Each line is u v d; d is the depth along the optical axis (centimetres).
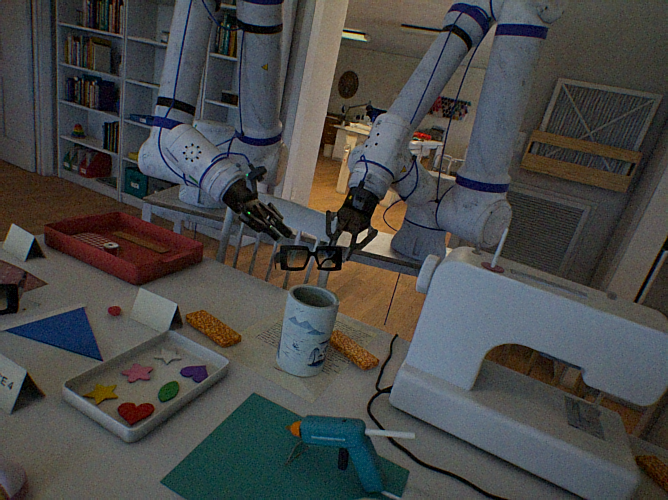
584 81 233.1
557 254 257.7
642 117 221.1
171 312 76.7
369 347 87.2
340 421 52.5
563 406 67.7
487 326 62.4
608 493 57.8
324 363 75.8
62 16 353.5
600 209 243.6
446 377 67.1
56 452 50.2
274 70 124.0
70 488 46.5
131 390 61.6
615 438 62.7
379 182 97.0
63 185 378.9
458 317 64.0
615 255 215.6
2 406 54.3
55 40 362.1
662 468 68.4
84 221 107.8
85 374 60.3
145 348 70.0
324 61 354.5
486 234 127.2
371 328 95.0
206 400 63.3
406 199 110.7
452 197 132.7
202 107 308.1
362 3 599.7
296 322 69.8
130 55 331.5
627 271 209.6
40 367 62.5
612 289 214.2
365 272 334.3
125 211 349.6
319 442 52.9
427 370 68.3
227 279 102.8
